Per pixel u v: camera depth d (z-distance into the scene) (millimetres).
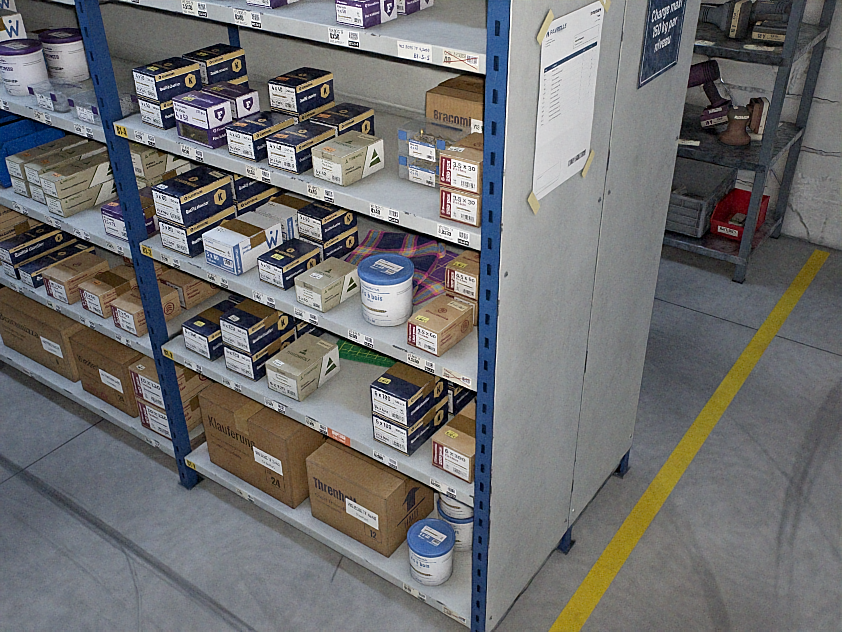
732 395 2850
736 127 3312
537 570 2169
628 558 2275
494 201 1397
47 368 2817
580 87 1488
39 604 2177
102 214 2154
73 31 2264
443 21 1453
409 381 1844
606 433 2265
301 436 2193
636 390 2375
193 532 2369
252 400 2274
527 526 1972
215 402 2272
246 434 2243
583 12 1410
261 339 2075
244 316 2070
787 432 2693
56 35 2230
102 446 2673
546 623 2107
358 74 1975
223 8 1565
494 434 1651
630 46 1615
